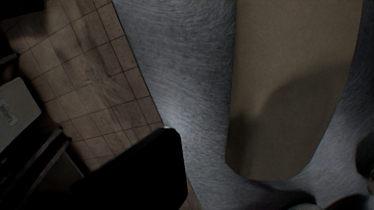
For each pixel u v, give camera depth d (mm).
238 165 263
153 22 235
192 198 1848
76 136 1555
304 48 191
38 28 1092
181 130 318
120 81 1264
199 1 218
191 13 227
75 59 1200
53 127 1530
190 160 351
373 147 308
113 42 1130
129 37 247
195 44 247
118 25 1074
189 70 266
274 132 224
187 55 255
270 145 230
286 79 203
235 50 228
